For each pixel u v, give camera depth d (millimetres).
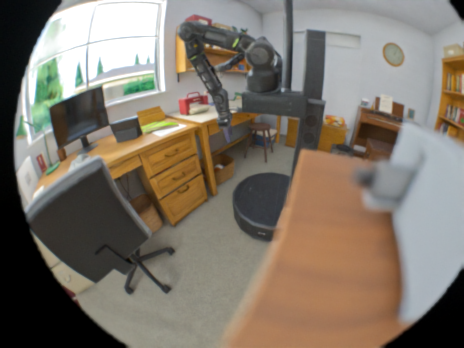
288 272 90
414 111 1267
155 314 263
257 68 497
